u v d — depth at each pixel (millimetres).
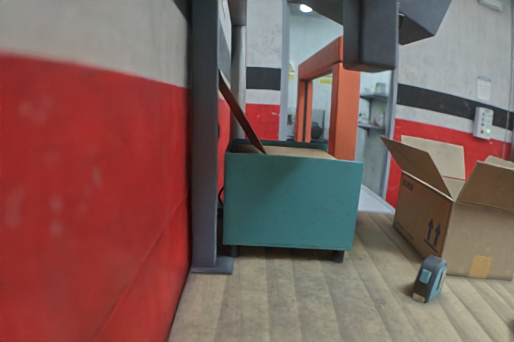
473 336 458
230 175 624
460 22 2082
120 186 262
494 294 573
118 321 275
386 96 3306
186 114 536
